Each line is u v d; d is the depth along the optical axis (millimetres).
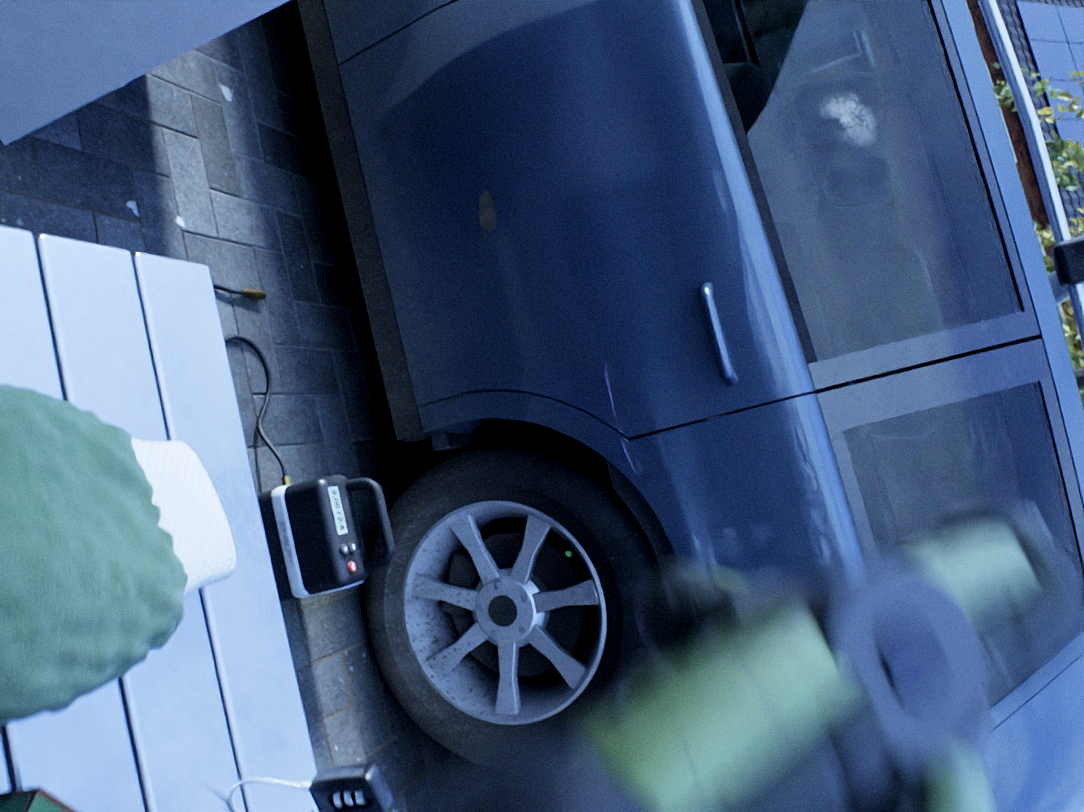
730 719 73
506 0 1835
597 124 1779
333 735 1808
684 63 1740
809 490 1663
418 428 1947
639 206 1755
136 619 481
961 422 4263
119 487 518
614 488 1837
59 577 440
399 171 1943
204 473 594
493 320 1844
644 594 139
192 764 549
